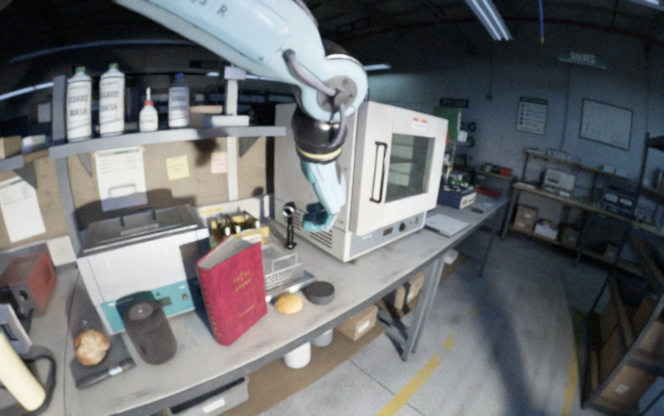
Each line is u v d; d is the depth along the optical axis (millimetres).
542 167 3321
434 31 4054
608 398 768
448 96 4243
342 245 867
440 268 1294
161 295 497
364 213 805
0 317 167
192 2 114
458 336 1671
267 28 153
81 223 653
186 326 523
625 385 694
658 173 1755
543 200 3402
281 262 851
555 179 2968
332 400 1169
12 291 264
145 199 844
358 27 2579
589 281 2291
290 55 174
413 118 849
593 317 1549
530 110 3252
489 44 3418
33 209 473
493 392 1169
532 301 2031
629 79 1889
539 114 3161
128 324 351
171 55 4238
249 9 137
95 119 3481
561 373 1184
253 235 936
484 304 2032
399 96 4995
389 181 1305
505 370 1319
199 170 989
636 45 1577
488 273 2548
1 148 244
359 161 745
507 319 1819
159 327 391
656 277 685
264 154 1196
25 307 299
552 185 2864
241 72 941
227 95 963
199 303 579
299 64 189
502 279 2429
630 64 1788
